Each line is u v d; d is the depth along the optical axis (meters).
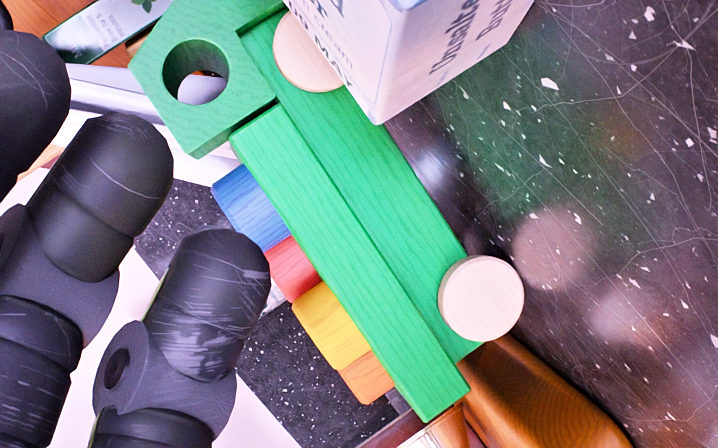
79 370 0.713
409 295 0.264
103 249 0.076
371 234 0.270
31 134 0.061
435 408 0.268
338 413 0.851
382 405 0.874
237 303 0.084
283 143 0.250
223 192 0.256
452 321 0.267
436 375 0.267
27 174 0.571
